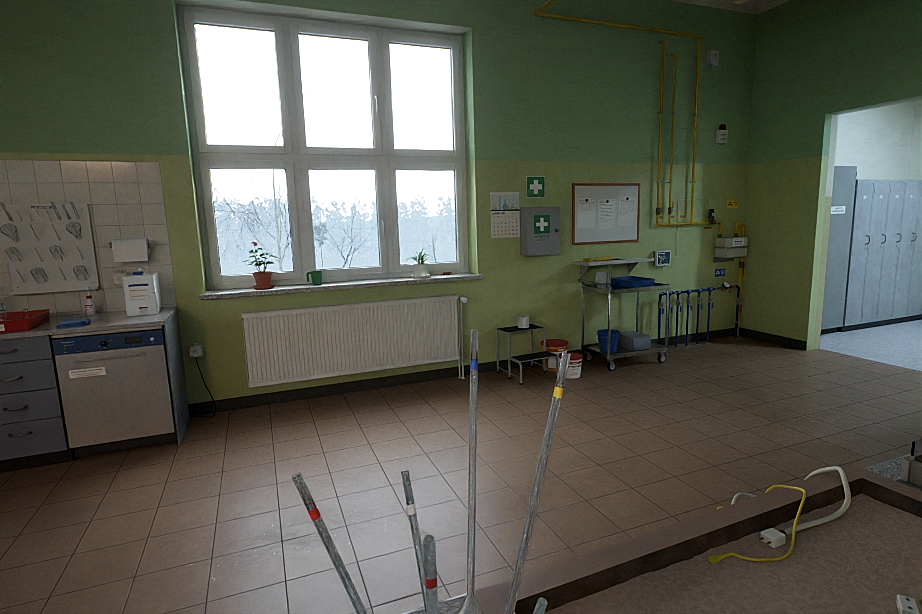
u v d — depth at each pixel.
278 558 2.346
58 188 3.607
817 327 5.547
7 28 3.392
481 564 2.267
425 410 4.109
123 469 3.249
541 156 4.977
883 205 6.222
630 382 4.652
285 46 4.216
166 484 3.045
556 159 5.043
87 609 2.064
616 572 0.789
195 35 3.960
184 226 3.930
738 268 6.157
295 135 4.336
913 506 0.945
